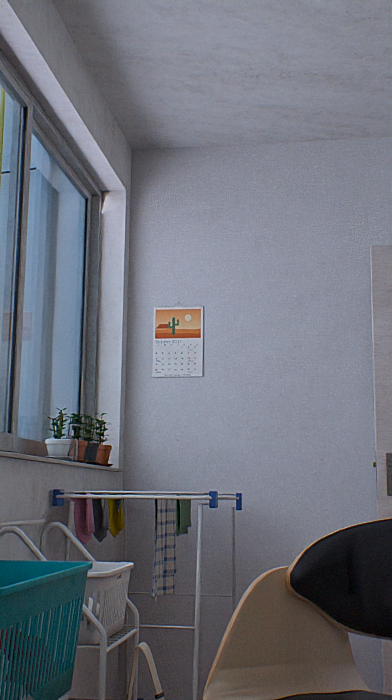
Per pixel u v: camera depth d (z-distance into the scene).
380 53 3.276
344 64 3.360
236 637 1.444
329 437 3.810
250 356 3.929
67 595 1.636
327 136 4.023
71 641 1.688
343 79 3.479
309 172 4.046
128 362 4.011
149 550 3.839
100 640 2.202
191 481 3.866
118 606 2.448
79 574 1.708
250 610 1.470
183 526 3.488
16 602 1.357
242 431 3.873
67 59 3.132
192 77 3.475
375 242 3.938
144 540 3.850
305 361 3.887
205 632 3.739
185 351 3.973
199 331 3.980
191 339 3.979
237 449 3.861
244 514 3.805
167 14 3.028
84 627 2.253
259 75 3.452
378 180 3.988
